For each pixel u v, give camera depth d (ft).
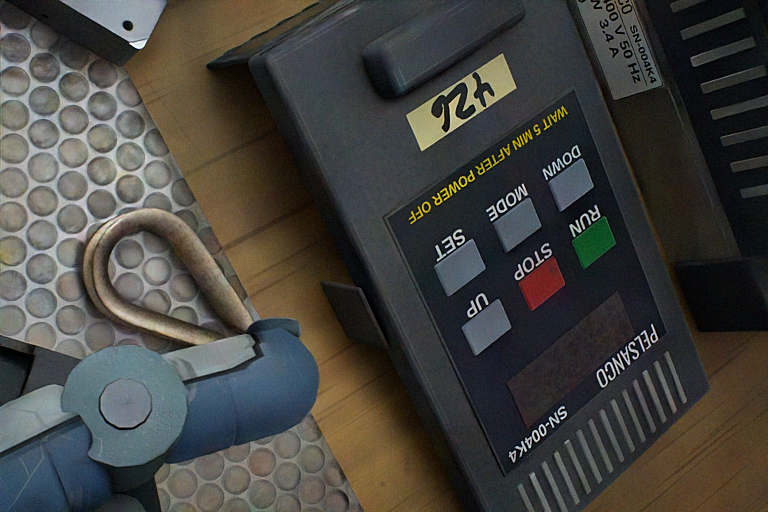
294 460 1.186
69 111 1.106
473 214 1.166
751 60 1.188
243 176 1.186
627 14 1.311
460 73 1.149
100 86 1.122
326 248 1.224
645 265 1.318
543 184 1.216
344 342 1.225
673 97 1.317
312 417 1.200
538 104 1.209
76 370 0.459
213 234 1.165
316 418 1.202
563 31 1.221
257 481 1.165
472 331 1.172
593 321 1.271
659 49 1.304
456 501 1.274
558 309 1.242
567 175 1.229
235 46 1.194
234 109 1.187
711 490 1.452
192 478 1.133
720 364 1.477
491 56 1.169
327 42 1.060
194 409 0.471
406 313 1.135
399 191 1.118
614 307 1.287
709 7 1.206
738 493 1.473
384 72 1.055
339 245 1.124
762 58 1.174
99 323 1.102
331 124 1.069
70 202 1.099
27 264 1.075
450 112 1.143
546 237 1.224
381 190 1.106
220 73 1.183
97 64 1.123
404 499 1.243
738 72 1.209
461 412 1.183
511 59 1.184
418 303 1.142
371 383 1.236
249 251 1.182
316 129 1.061
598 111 1.258
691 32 1.240
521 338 1.215
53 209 1.091
